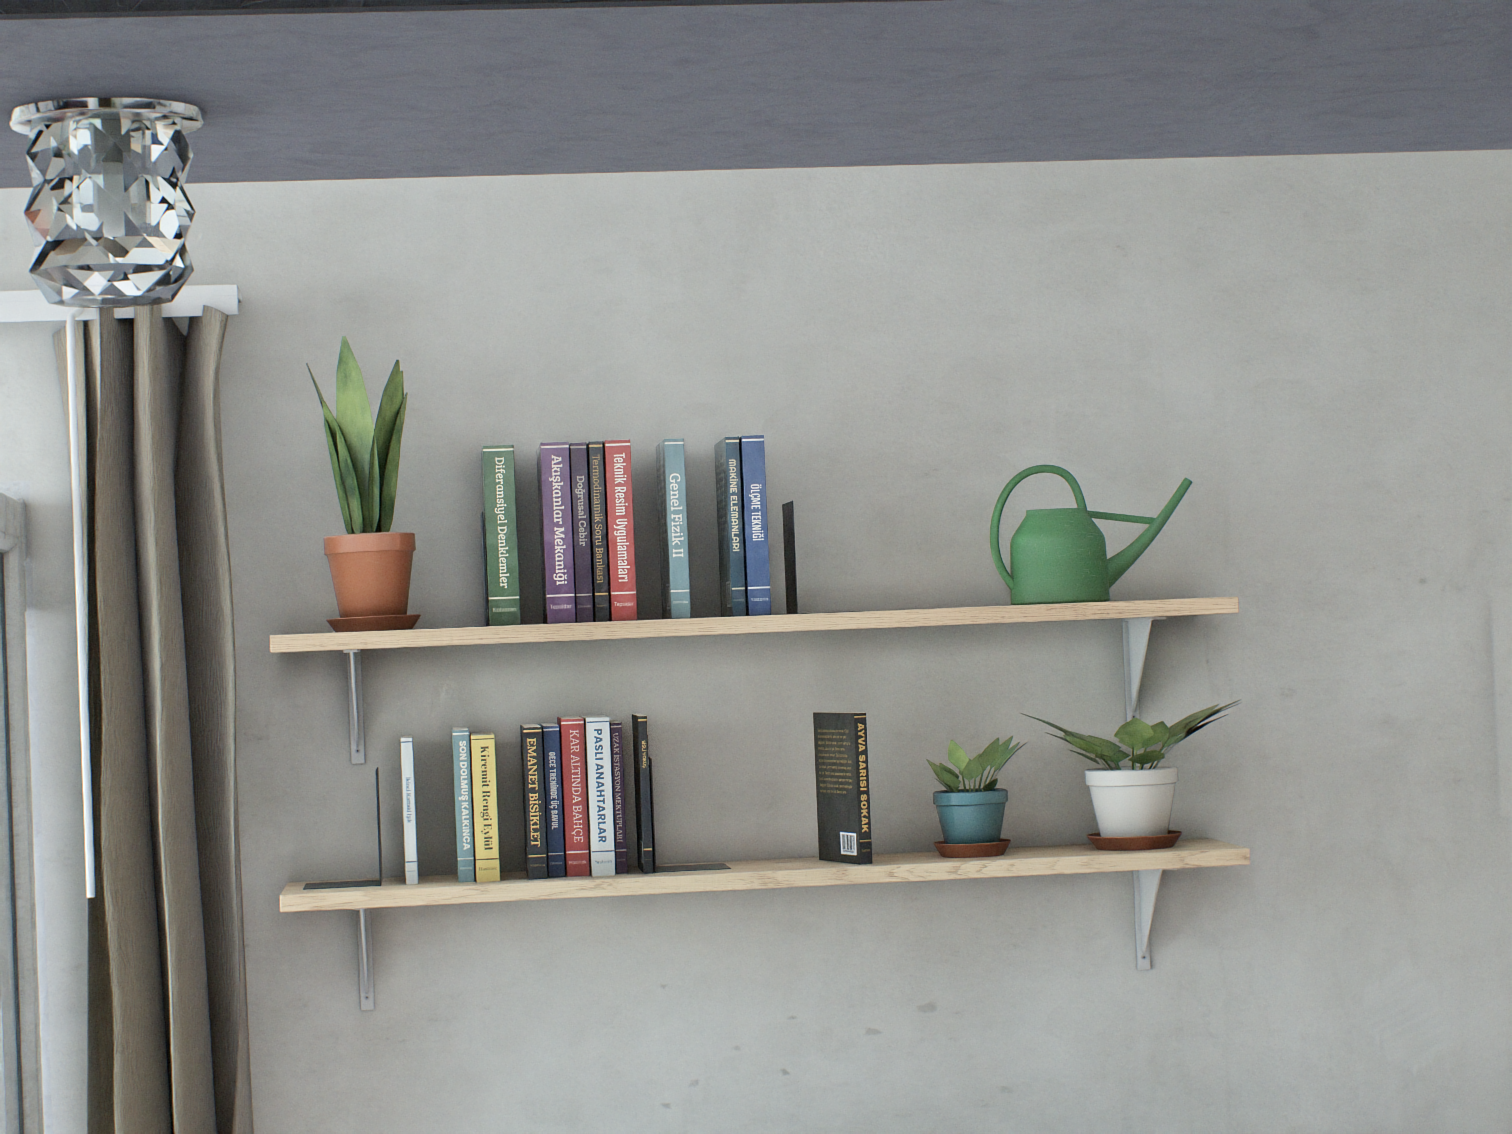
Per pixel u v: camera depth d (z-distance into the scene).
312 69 1.226
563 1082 4.303
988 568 4.379
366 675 4.290
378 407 4.301
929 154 1.512
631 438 4.334
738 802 4.337
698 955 4.326
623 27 1.167
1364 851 4.422
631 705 4.325
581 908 4.312
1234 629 4.412
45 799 4.244
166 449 4.119
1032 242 4.396
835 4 1.140
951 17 1.174
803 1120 4.335
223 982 4.195
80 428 4.186
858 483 4.364
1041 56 1.262
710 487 4.343
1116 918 4.385
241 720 4.272
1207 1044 4.393
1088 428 4.398
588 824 4.203
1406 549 4.439
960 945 4.362
